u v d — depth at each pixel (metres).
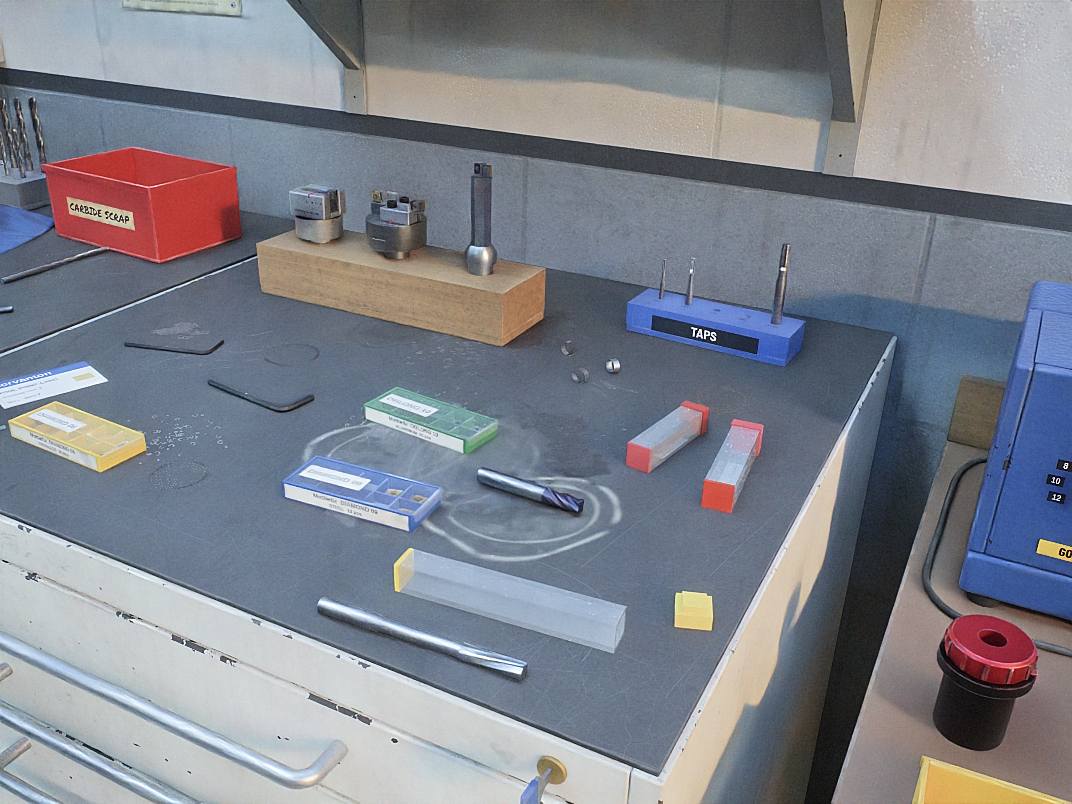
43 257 1.181
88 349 0.941
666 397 0.877
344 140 1.272
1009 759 0.639
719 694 0.571
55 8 1.419
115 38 1.388
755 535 0.684
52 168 1.209
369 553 0.654
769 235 1.062
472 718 0.537
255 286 1.108
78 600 0.680
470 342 0.979
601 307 1.075
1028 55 0.891
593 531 0.684
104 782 0.763
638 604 0.612
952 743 0.651
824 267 1.048
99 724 0.732
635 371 0.926
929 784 0.561
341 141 1.275
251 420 0.819
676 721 0.524
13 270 1.137
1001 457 0.724
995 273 0.972
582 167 1.133
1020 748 0.648
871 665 1.203
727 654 0.579
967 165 0.948
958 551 0.851
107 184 1.164
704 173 1.070
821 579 0.907
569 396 0.874
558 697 0.538
